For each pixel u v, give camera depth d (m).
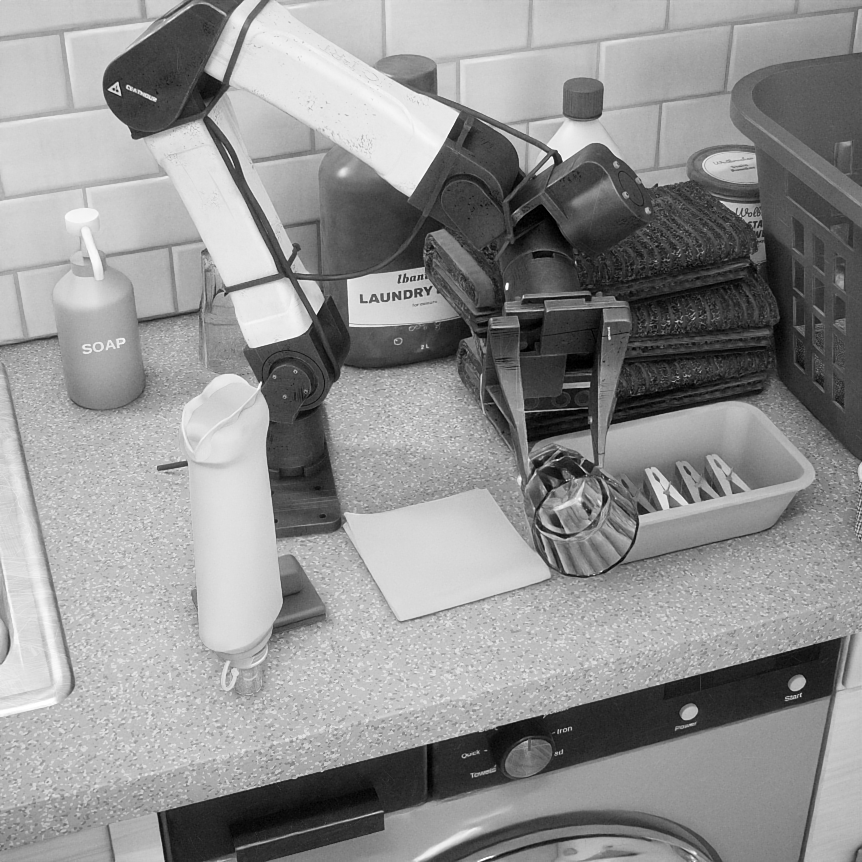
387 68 1.387
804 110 1.448
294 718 1.118
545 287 1.147
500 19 1.534
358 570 1.256
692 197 1.420
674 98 1.651
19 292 1.521
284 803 1.229
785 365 1.459
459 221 1.161
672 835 1.405
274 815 1.229
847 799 1.490
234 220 1.221
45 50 1.402
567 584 1.240
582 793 1.351
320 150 1.548
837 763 1.453
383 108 1.141
